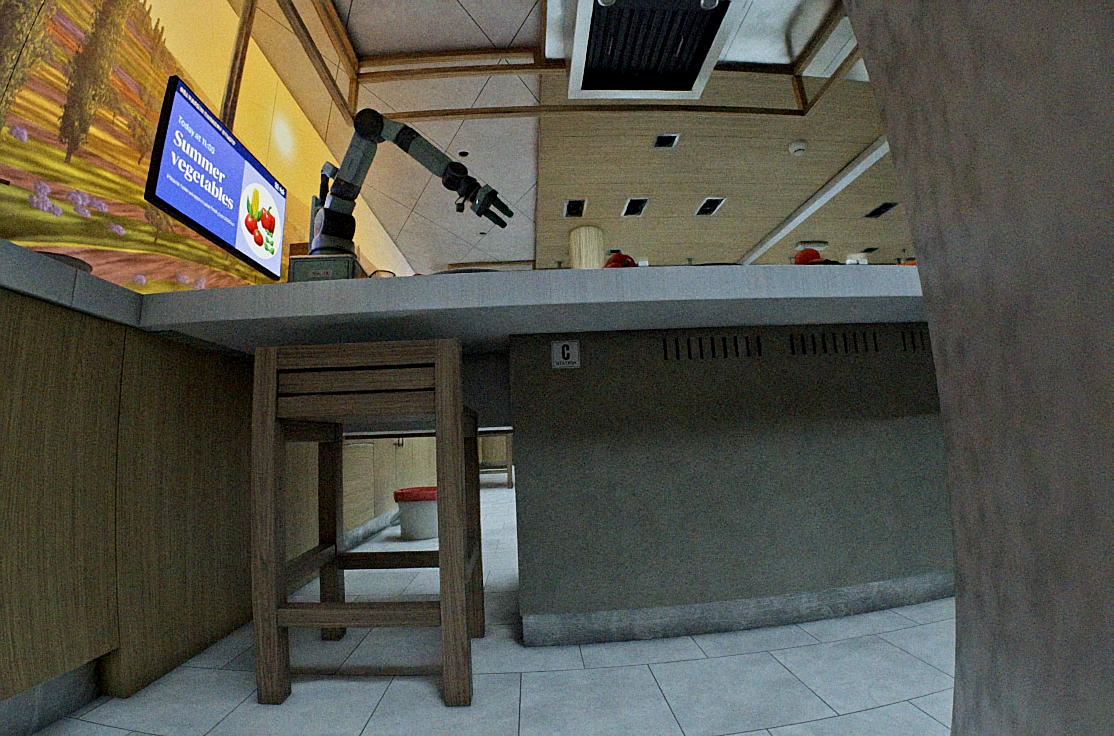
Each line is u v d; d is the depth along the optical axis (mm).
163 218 1553
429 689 973
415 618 929
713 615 1192
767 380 1263
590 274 1009
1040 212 116
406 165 3332
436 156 1466
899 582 1206
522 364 1261
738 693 884
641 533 1200
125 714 783
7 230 953
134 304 969
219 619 1210
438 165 1472
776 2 1884
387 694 950
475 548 1194
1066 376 114
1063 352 115
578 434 1236
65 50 1052
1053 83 91
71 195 1153
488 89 2604
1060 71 86
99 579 833
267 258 1819
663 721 815
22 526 674
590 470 1222
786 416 1249
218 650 1134
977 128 146
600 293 1003
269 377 989
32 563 684
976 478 195
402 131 1447
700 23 1736
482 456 8580
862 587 1204
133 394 975
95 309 859
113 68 1254
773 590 1180
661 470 1224
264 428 972
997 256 152
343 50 2063
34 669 641
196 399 1197
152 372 1038
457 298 997
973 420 195
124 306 939
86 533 816
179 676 974
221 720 813
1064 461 118
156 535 1013
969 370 194
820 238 4632
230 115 1641
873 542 1200
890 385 1266
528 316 1091
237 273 2029
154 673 940
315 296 994
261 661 900
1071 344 110
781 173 3387
